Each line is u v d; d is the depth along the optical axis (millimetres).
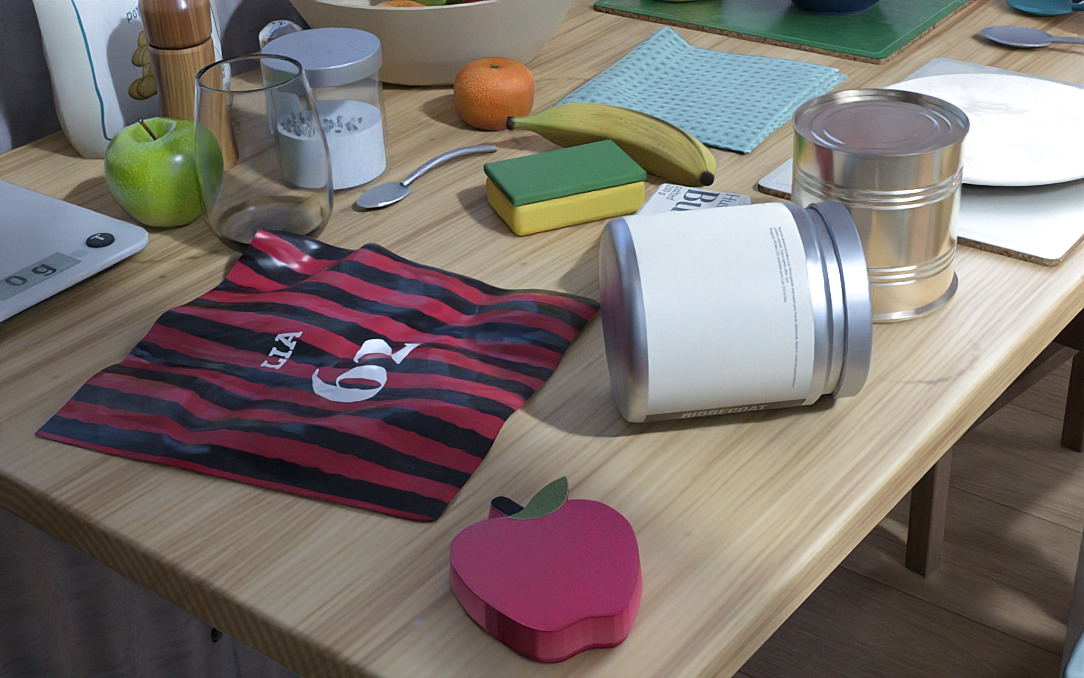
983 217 1018
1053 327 937
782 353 781
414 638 696
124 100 1156
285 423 830
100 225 1035
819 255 783
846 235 792
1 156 1190
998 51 1295
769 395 800
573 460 810
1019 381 1894
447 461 808
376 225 1060
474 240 1034
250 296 958
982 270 969
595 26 1390
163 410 850
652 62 1276
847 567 1908
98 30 1131
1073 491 2021
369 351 910
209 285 994
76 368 912
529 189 1025
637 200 1050
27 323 961
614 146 1080
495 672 675
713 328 773
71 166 1168
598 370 886
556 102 1221
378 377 875
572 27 1390
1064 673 1095
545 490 754
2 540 1334
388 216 1071
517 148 1162
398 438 817
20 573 1357
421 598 719
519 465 808
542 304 931
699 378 783
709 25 1362
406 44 1218
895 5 1386
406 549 751
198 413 857
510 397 847
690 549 742
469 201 1086
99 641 1465
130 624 1487
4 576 1351
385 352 905
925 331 908
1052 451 2100
